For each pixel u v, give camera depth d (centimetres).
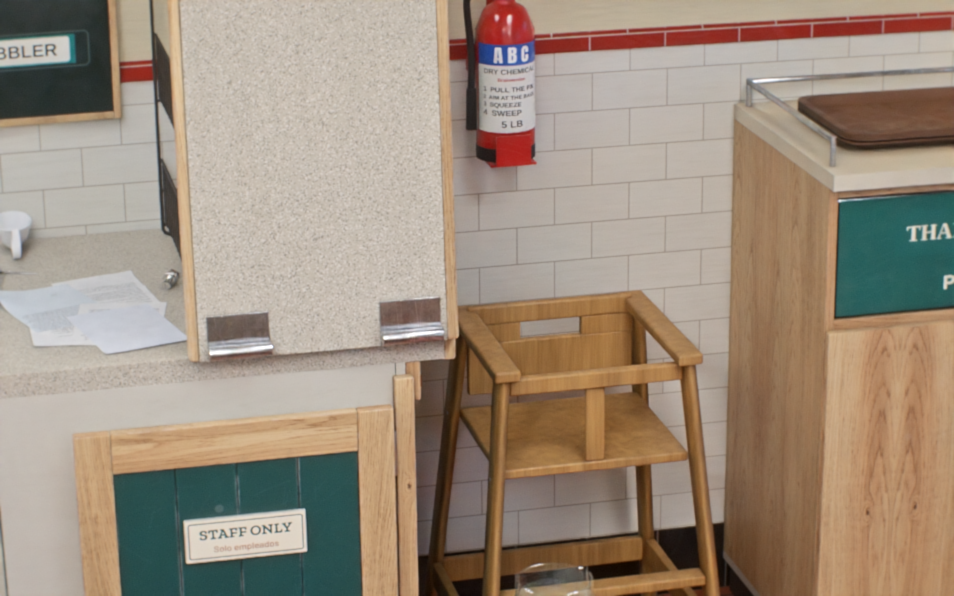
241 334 391.9
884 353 448.9
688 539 512.7
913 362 451.0
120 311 416.3
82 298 423.2
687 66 479.7
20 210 456.9
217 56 380.9
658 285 493.1
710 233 492.2
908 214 443.4
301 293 393.0
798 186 452.9
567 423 466.0
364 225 392.8
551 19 470.0
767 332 476.9
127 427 395.8
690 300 495.9
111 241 454.9
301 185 388.8
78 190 458.4
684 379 446.7
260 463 398.7
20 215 452.3
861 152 449.3
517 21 456.8
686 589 474.2
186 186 384.5
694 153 485.9
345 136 388.7
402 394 403.1
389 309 396.8
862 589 464.1
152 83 455.3
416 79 389.3
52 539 398.8
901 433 455.2
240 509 400.4
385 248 394.5
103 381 392.3
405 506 409.6
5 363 393.1
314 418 397.9
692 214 490.0
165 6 451.3
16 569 399.0
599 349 475.2
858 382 449.5
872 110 470.9
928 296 449.8
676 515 510.9
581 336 473.5
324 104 386.7
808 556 464.6
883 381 450.7
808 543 464.0
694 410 446.8
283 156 387.1
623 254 489.2
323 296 393.9
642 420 467.0
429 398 489.1
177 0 377.4
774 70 484.3
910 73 487.5
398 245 394.9
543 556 493.4
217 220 386.9
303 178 388.7
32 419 391.5
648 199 486.7
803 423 461.3
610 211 485.6
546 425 465.1
